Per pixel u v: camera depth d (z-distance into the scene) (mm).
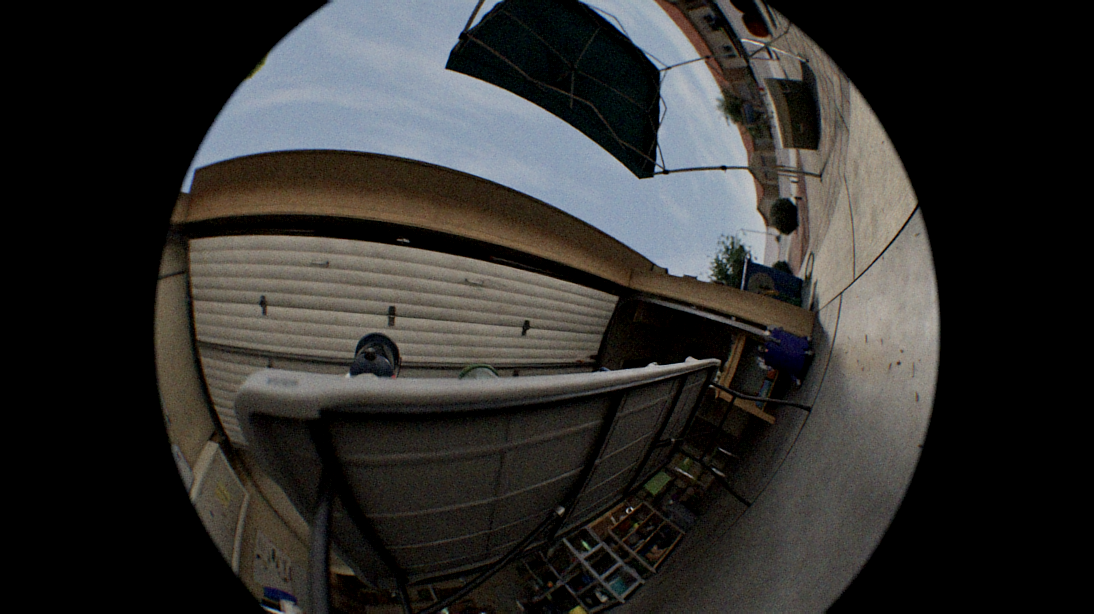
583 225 2719
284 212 592
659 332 4736
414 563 311
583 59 1399
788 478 447
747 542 403
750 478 1047
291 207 615
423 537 306
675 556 1322
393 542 264
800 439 532
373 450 219
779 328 1106
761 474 852
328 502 119
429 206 1220
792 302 1626
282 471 112
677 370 650
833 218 442
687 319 4076
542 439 388
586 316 2514
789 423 814
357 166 1140
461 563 412
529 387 316
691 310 1977
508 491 397
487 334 1951
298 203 646
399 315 1470
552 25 913
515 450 367
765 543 277
